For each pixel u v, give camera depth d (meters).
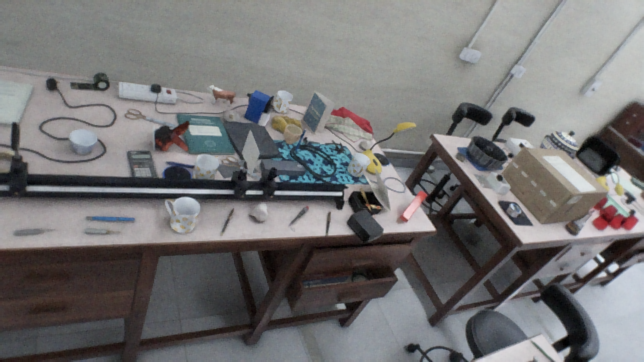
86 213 1.217
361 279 2.045
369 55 2.900
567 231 2.369
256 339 2.038
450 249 3.303
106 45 2.205
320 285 1.916
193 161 1.570
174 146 1.590
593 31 3.591
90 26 2.108
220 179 1.555
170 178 1.334
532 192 2.348
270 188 1.498
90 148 1.364
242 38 2.467
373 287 1.902
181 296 2.104
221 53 2.486
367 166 1.893
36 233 1.108
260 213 1.439
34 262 1.148
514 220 2.195
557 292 1.914
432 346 2.500
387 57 2.970
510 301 2.924
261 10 2.387
